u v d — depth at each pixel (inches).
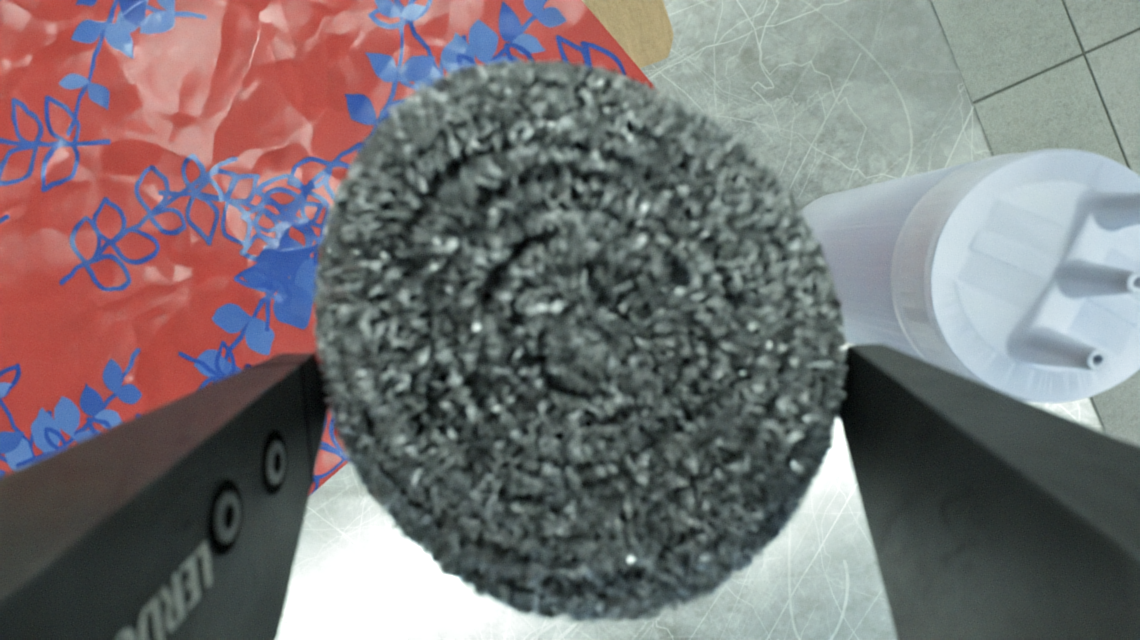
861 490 4.55
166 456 3.21
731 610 14.08
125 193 13.54
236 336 13.74
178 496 3.16
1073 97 47.41
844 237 9.89
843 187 13.43
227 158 13.45
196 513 3.30
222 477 3.55
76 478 3.01
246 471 3.80
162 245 13.61
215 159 13.45
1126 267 7.24
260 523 3.96
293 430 4.43
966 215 7.32
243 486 3.77
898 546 4.03
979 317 7.35
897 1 13.16
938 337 7.48
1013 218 7.25
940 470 3.55
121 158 13.50
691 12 13.27
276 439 4.16
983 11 47.16
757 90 13.34
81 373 13.87
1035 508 2.81
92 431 13.94
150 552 2.95
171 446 3.32
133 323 13.77
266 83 13.33
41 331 13.81
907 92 13.28
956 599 3.41
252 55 13.30
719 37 13.29
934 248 7.37
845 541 13.92
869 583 13.97
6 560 2.41
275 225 13.54
